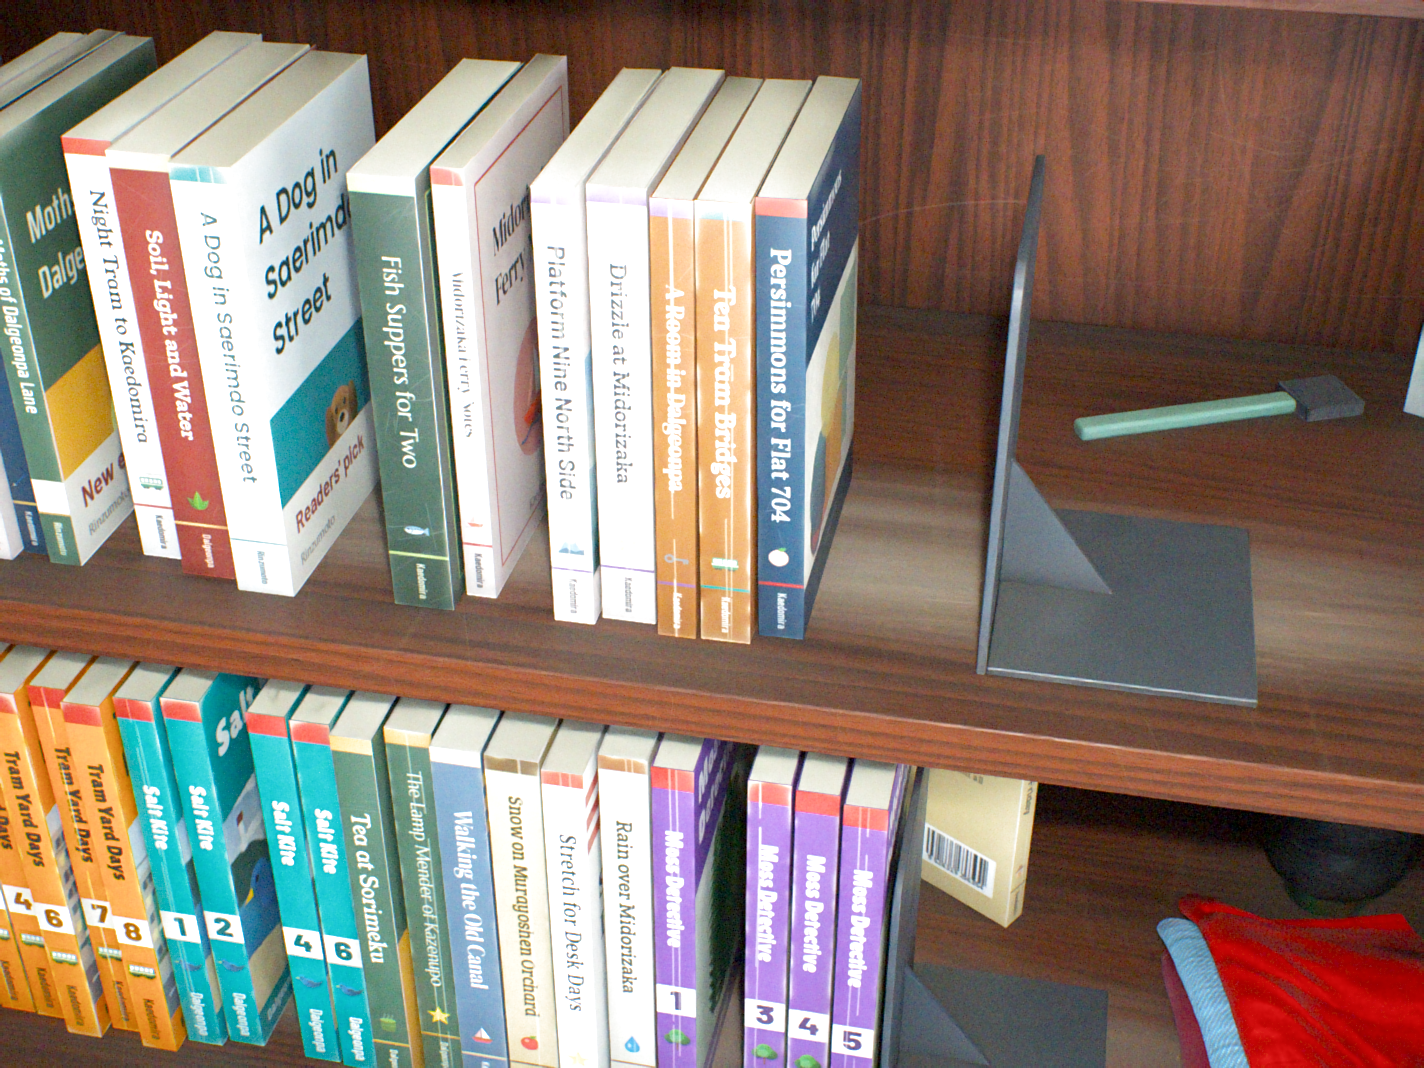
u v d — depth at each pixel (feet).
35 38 2.628
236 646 1.938
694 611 1.901
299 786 2.185
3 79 1.928
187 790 2.222
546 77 1.940
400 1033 2.343
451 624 1.940
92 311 1.991
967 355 2.470
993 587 1.812
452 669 1.894
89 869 2.318
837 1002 2.158
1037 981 2.544
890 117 2.454
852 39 2.408
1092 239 2.487
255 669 1.950
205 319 1.815
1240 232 2.439
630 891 2.168
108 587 1.995
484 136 1.792
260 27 2.570
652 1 2.436
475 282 1.791
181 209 1.754
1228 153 2.387
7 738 2.192
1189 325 2.524
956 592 1.995
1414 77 2.288
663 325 1.731
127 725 2.168
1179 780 1.780
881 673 1.871
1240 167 2.393
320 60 1.983
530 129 1.907
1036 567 1.976
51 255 1.898
